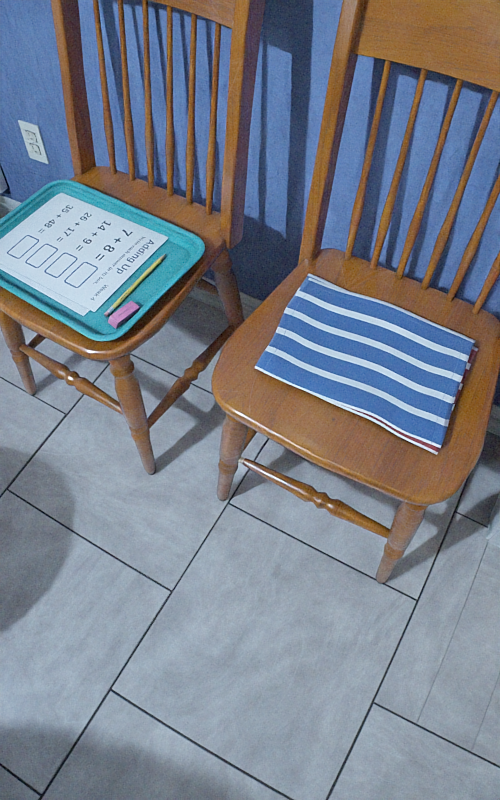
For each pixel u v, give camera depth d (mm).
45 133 1362
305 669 1095
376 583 1187
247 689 1073
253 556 1215
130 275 1006
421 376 899
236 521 1255
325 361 911
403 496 807
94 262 1022
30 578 1175
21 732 1016
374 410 859
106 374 1451
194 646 1114
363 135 958
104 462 1323
